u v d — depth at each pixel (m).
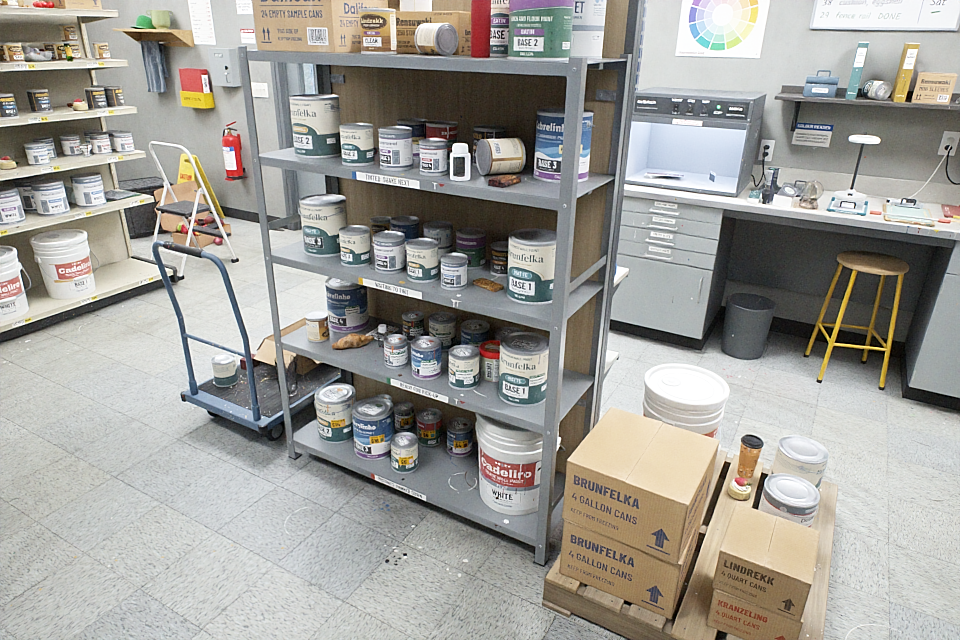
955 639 1.973
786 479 2.177
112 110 4.001
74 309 4.024
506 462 2.211
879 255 3.335
